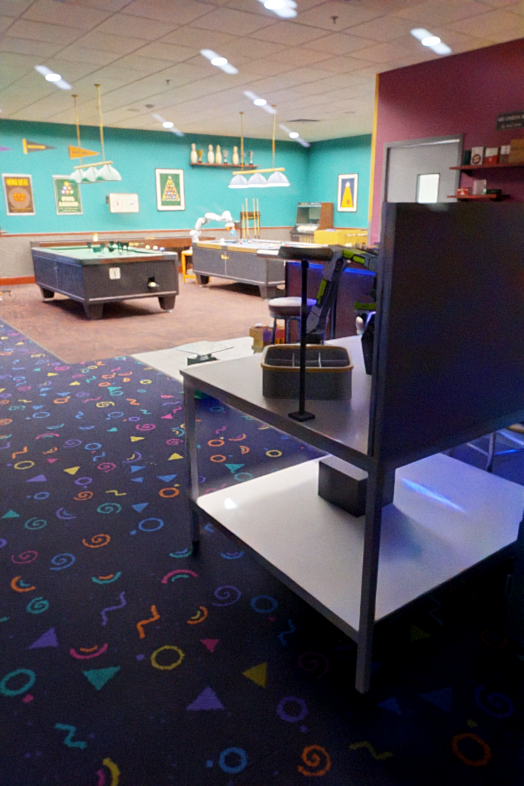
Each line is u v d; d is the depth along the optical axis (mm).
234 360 2434
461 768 1526
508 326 1673
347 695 1754
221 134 12541
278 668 1857
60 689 1778
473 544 2127
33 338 6504
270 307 3992
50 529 2659
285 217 14208
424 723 1659
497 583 2272
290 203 14190
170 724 1657
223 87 7568
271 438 3694
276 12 4636
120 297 7512
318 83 7338
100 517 2761
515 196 5669
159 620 2074
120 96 8174
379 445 1465
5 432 3801
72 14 4673
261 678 1818
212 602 2167
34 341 6347
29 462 3355
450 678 1817
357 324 3458
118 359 5605
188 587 2253
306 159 14139
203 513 2388
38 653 1922
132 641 1974
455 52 5862
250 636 1996
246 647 1946
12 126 10301
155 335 6641
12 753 1571
